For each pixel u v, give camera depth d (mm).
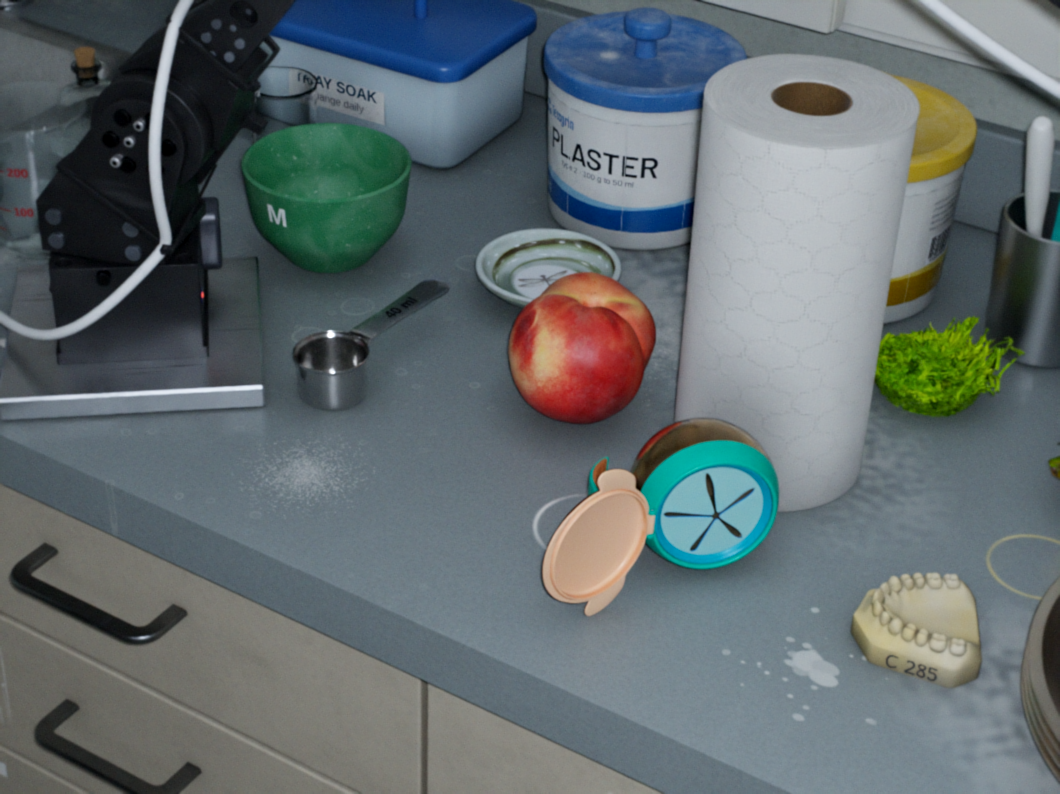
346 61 1390
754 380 1032
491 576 1024
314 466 1100
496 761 1031
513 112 1456
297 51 1409
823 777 909
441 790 1070
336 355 1172
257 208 1244
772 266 990
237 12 1045
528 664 967
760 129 962
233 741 1160
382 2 1432
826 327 1010
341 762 1110
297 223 1228
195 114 1061
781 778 908
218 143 1083
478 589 1014
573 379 1093
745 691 956
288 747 1132
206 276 1224
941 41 1291
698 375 1058
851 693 957
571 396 1099
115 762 1247
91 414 1132
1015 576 1038
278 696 1112
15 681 1267
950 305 1269
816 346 1015
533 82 1506
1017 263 1177
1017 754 926
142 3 1637
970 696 959
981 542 1061
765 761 917
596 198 1297
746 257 995
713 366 1044
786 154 954
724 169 982
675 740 926
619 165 1275
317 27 1391
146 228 1092
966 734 936
